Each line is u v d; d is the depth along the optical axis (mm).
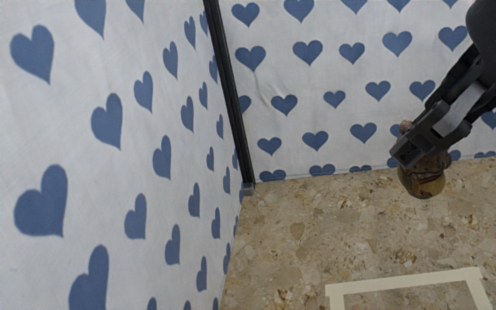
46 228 245
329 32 683
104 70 327
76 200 276
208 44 635
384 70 719
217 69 673
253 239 663
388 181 770
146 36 413
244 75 704
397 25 687
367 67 715
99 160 307
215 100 642
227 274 604
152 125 405
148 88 405
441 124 247
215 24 648
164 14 467
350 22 679
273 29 674
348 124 759
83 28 304
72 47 289
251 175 767
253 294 569
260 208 730
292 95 726
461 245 618
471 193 721
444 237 634
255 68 700
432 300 538
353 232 659
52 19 270
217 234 581
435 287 556
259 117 739
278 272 599
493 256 594
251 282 587
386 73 722
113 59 343
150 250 374
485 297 536
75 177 277
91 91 306
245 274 601
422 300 539
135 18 392
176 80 483
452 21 691
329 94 731
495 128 787
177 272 429
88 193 290
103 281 297
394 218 680
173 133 457
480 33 245
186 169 486
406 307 532
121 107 348
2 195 215
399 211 695
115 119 336
